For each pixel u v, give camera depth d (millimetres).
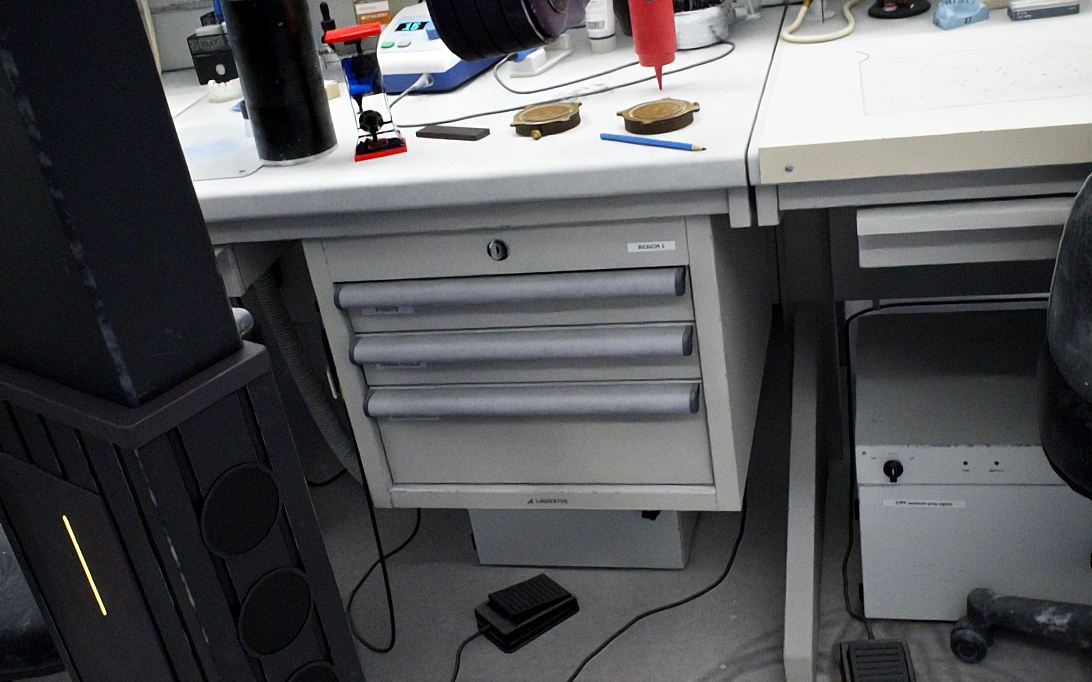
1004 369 1726
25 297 711
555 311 1404
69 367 717
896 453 1601
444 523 2168
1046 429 1260
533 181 1270
